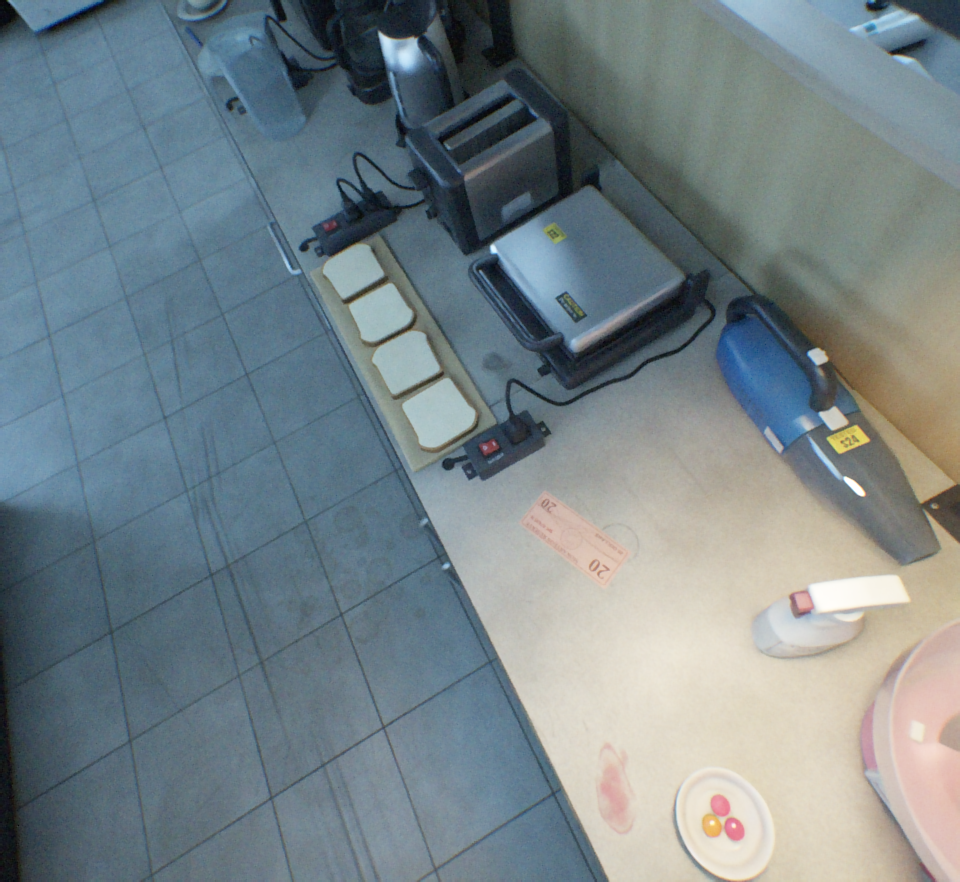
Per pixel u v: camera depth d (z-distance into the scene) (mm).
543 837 1541
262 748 1751
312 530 2005
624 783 785
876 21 1155
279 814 1673
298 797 1681
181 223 2769
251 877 1627
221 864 1652
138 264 2704
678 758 785
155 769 1784
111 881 1688
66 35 3596
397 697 1737
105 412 2381
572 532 926
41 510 2239
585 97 1251
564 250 1022
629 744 801
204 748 1781
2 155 3214
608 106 1187
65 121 3249
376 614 1847
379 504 2000
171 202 2841
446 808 1604
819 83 735
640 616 862
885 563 837
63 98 3340
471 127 1088
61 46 3557
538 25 1285
